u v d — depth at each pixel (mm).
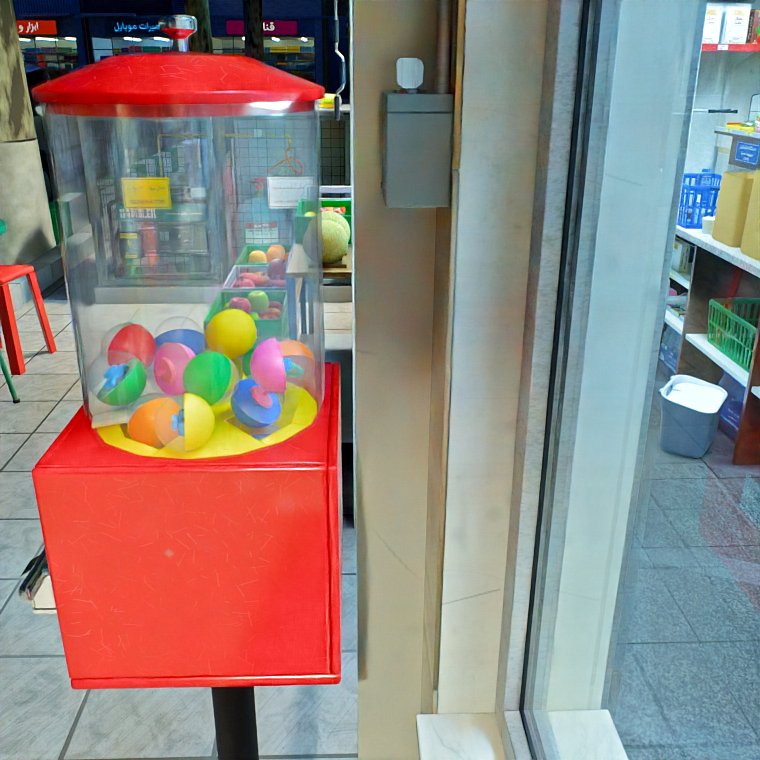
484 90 687
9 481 2627
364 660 1076
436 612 893
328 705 1713
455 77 685
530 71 683
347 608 2021
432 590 928
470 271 747
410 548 1012
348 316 4372
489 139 703
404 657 1077
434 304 878
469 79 683
